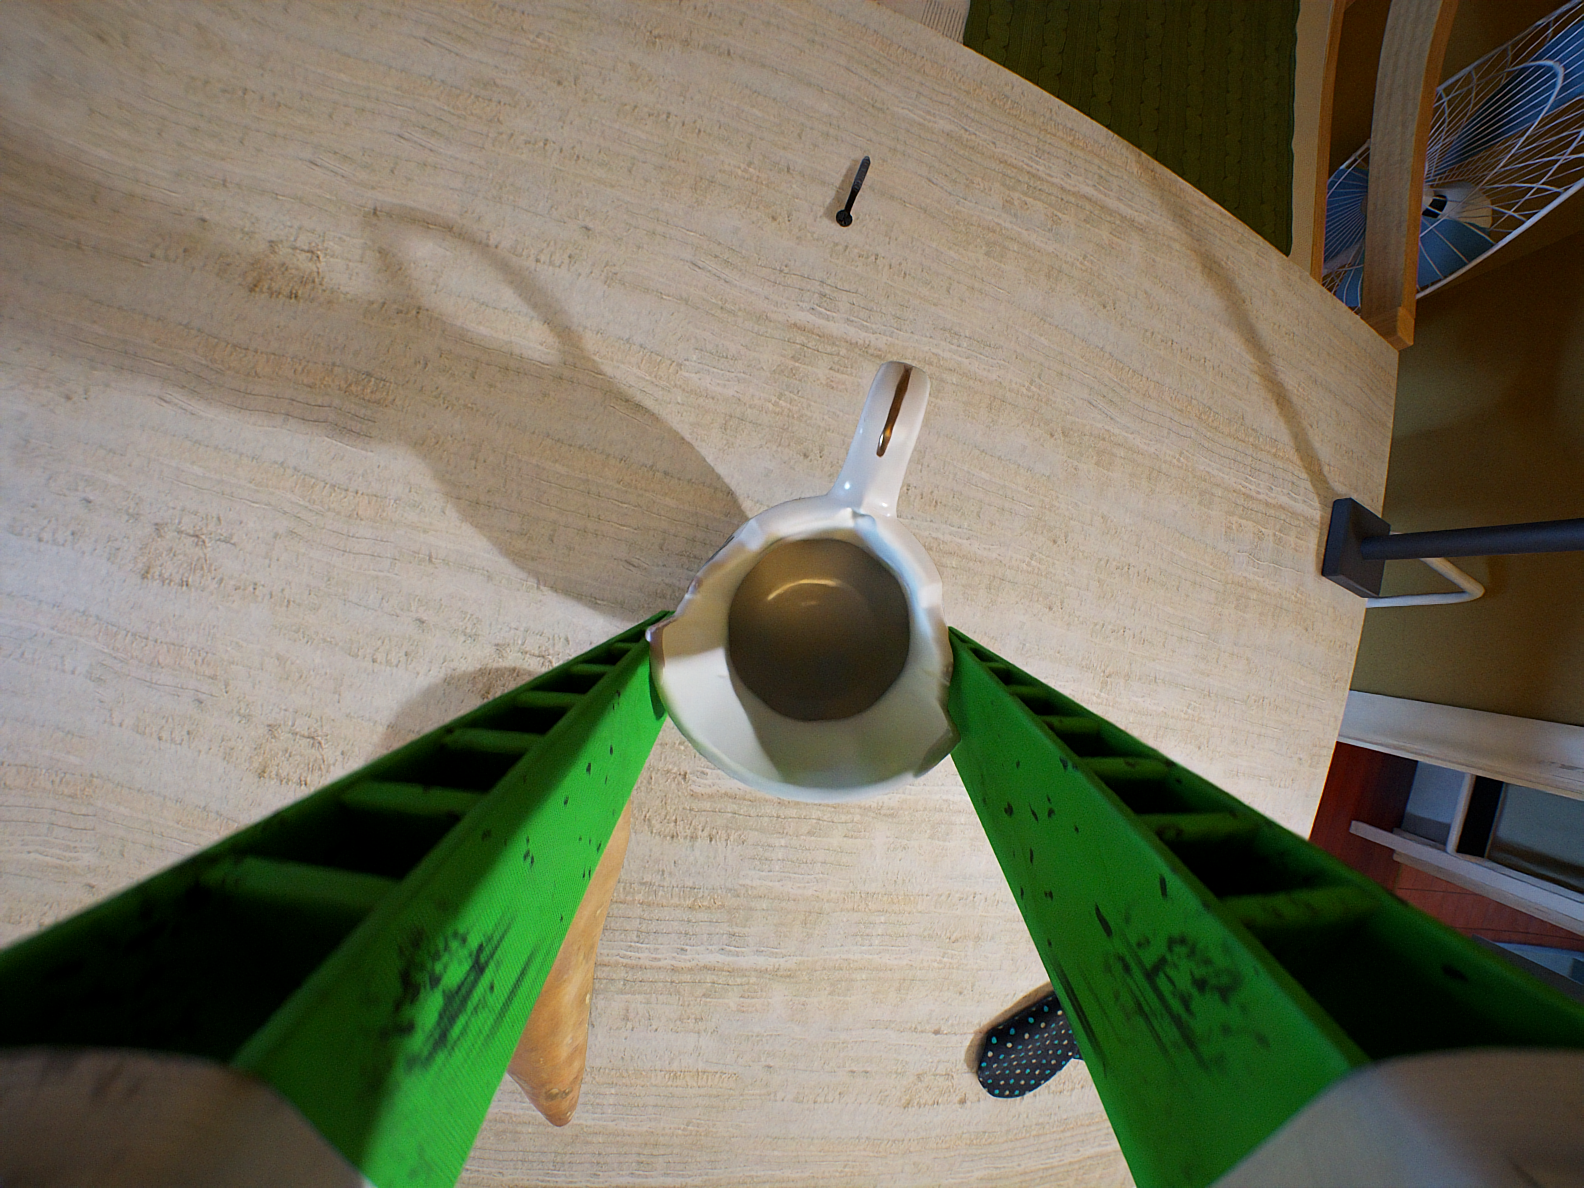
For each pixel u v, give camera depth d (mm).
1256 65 419
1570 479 590
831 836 216
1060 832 51
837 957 219
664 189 191
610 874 165
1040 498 230
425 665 181
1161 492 245
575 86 182
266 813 170
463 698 184
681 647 83
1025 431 228
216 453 162
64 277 147
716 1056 209
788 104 200
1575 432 594
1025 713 62
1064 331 231
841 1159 224
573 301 187
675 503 198
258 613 167
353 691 176
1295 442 267
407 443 177
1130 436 240
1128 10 383
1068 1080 251
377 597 177
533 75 178
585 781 56
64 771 153
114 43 147
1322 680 278
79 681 153
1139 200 239
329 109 163
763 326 202
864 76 206
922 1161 234
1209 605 255
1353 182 588
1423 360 814
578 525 191
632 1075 202
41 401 147
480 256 179
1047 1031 233
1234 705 262
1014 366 226
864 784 79
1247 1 415
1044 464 230
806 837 214
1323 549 274
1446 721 672
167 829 161
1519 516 638
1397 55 399
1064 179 229
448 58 171
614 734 65
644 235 191
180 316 156
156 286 154
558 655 191
